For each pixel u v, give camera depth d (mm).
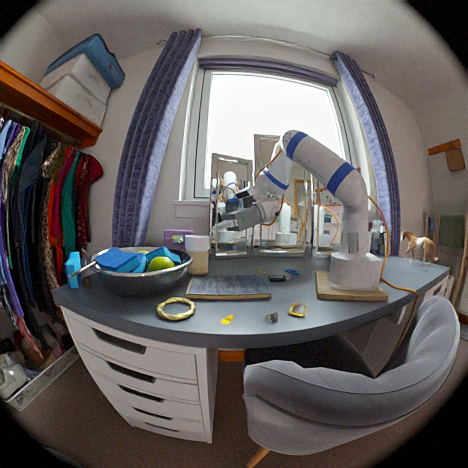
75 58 342
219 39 774
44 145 388
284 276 458
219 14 511
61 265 572
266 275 501
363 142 776
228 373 701
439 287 205
